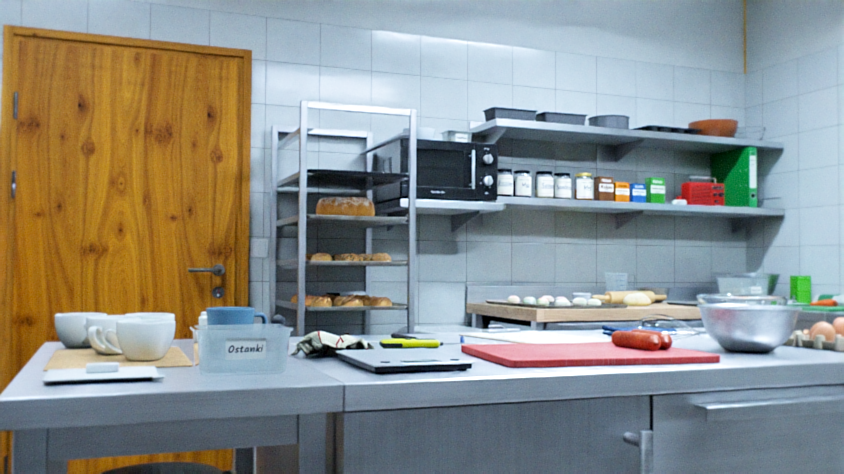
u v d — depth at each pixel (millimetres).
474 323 3904
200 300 3496
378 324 3813
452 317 3949
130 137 3414
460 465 1214
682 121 4480
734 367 1389
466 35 4032
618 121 4009
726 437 1393
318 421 1162
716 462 1383
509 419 1245
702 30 4559
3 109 3248
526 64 4140
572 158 4220
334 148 3763
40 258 3276
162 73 3468
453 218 3935
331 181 3381
